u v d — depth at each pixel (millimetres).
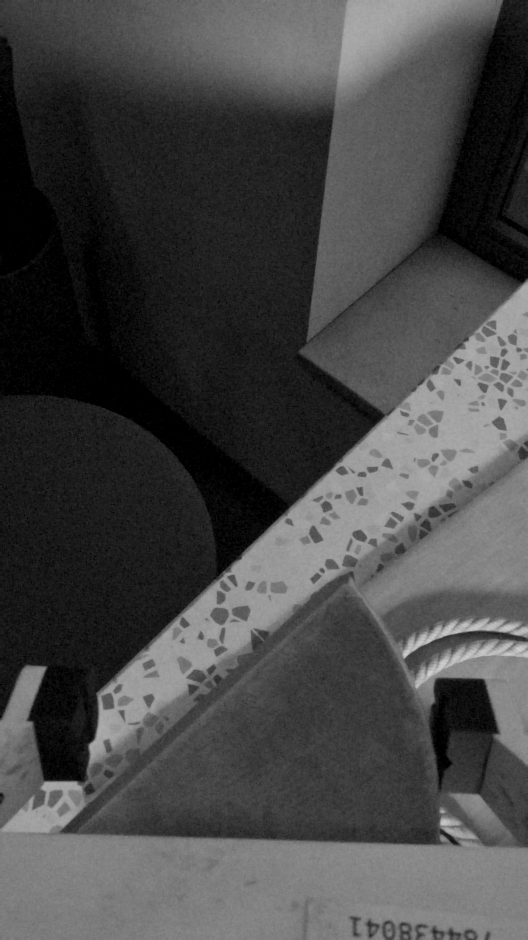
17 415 686
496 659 315
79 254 1276
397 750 160
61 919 115
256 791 158
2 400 698
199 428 1386
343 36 662
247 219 911
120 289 1254
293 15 683
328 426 1079
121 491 653
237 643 320
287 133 778
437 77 828
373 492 357
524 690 309
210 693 182
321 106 726
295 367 1042
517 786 154
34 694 165
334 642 163
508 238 1028
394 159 867
